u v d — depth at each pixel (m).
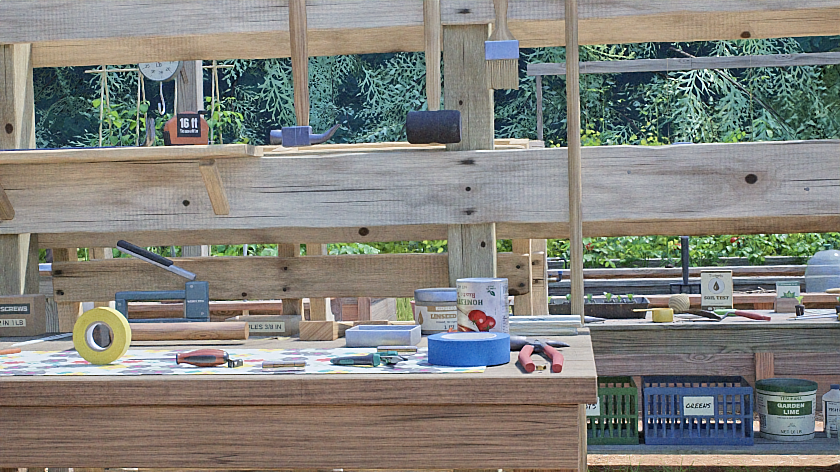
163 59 2.463
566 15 2.222
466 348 1.677
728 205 2.223
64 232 2.386
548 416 1.597
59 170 2.382
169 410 1.662
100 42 2.477
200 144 2.273
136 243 2.479
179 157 2.276
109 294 2.539
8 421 1.691
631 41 2.346
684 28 2.331
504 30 2.235
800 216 2.209
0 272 2.424
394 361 1.679
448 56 2.299
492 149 2.317
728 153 2.220
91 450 1.677
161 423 1.664
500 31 2.235
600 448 4.514
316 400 1.625
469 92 2.296
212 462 1.656
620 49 14.161
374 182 2.304
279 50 2.431
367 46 2.409
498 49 2.234
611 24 2.348
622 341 4.451
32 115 2.487
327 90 15.303
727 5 2.213
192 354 1.737
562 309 4.680
